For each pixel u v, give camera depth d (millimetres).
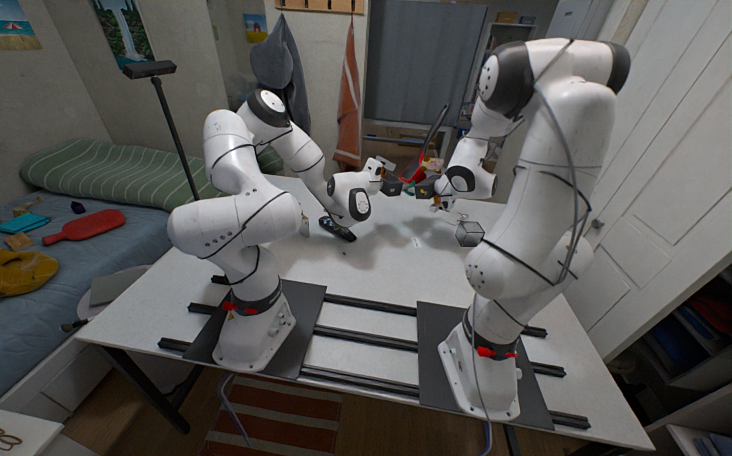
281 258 983
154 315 763
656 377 1340
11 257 1171
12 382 974
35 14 1620
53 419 1113
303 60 1611
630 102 917
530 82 393
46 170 1607
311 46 1562
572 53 394
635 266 812
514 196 450
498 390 567
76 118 1901
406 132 5112
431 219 1258
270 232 535
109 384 1311
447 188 907
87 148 1796
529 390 634
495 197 1832
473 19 1958
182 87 1821
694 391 1180
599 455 661
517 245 432
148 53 1707
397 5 1972
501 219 473
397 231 1164
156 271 896
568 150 368
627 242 850
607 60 397
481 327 578
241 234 520
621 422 614
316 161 809
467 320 620
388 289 894
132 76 709
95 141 1845
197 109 1895
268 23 1529
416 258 1029
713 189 647
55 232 1390
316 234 1112
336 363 684
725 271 802
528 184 421
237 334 623
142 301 798
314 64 1614
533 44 407
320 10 1442
